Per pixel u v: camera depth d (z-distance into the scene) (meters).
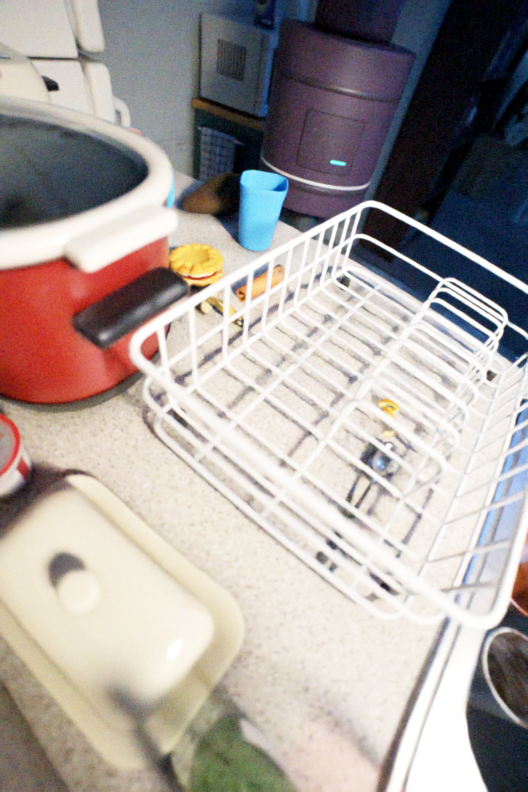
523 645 0.341
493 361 0.456
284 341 0.411
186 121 1.467
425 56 1.484
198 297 0.255
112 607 0.185
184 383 0.357
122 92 1.176
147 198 0.208
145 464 0.302
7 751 0.163
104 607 0.184
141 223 0.191
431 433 0.367
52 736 0.188
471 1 1.337
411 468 0.311
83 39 0.540
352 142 0.670
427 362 0.431
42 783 0.167
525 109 5.256
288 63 0.605
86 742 0.189
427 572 0.281
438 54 1.471
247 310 0.326
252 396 0.360
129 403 0.334
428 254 2.480
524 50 1.765
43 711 0.194
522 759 0.348
